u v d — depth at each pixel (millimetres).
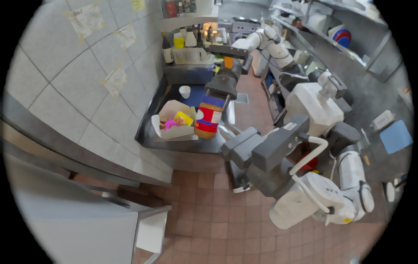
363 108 691
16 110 91
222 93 406
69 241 146
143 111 741
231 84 392
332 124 374
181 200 1309
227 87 388
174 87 1032
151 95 827
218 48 333
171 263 872
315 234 928
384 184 428
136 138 649
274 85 2006
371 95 586
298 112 496
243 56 314
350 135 293
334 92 320
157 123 702
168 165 1202
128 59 519
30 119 131
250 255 918
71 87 253
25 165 275
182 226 1136
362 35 520
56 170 1002
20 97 98
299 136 149
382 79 413
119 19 373
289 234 1002
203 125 349
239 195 1335
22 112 108
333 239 813
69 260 112
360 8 304
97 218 288
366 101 650
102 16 283
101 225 292
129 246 416
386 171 386
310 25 986
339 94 308
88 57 292
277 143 140
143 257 879
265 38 474
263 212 1199
